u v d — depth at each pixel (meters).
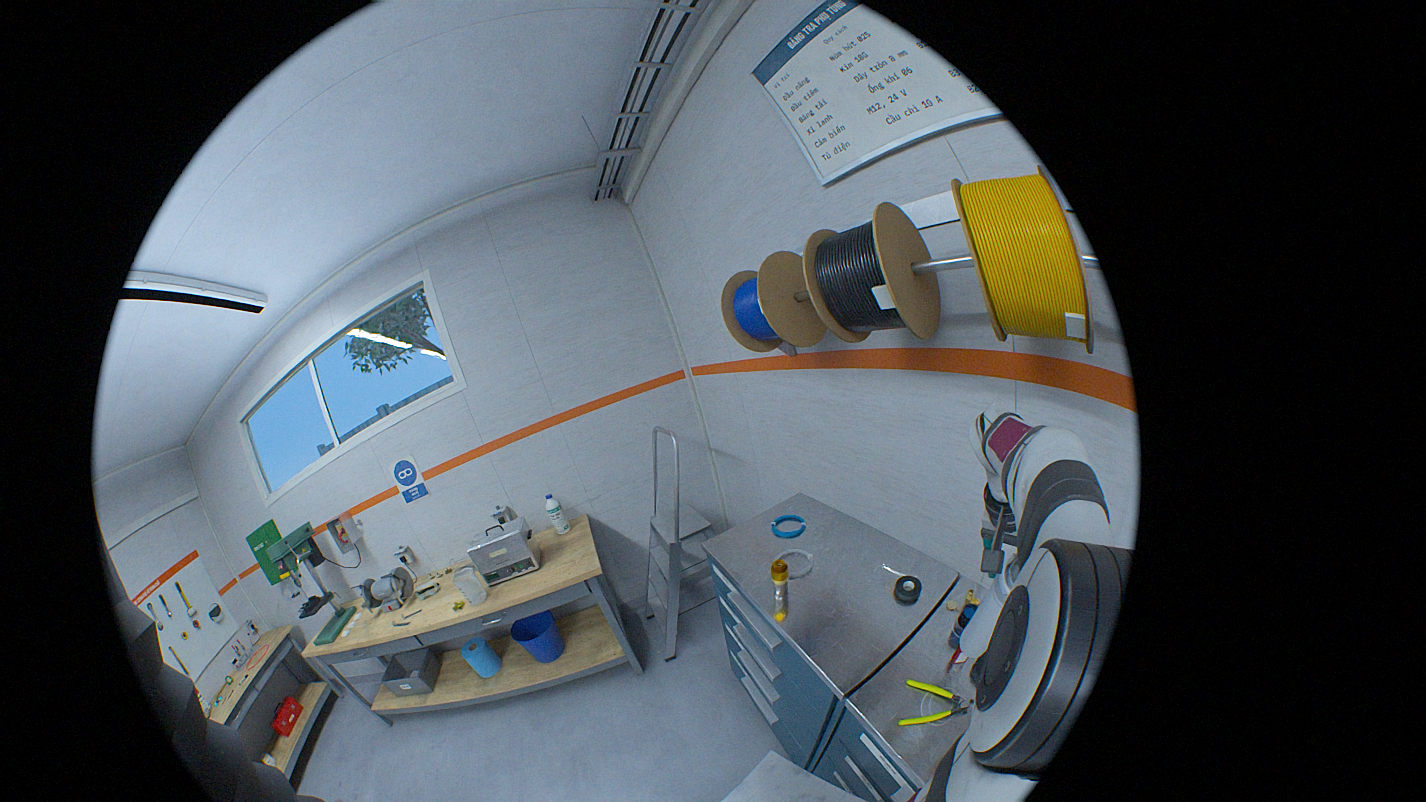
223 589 1.126
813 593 0.692
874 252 0.290
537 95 0.640
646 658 1.711
